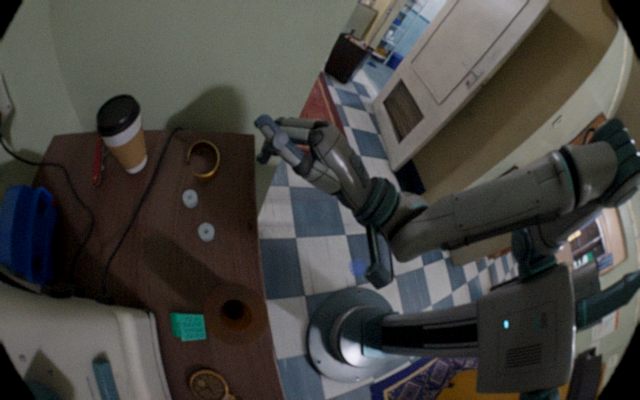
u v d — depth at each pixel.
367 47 1.864
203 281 0.209
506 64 0.772
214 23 0.232
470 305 0.478
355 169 0.221
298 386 0.678
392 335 0.744
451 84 1.081
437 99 1.206
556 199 0.102
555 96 0.465
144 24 0.177
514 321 0.216
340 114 1.776
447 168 1.361
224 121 0.430
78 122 0.245
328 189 0.219
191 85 0.323
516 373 0.146
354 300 0.969
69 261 0.120
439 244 0.216
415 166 1.664
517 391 0.116
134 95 0.284
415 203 0.250
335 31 0.291
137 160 0.210
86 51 0.143
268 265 0.952
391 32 2.633
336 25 0.280
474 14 0.770
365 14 1.969
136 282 0.168
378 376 0.809
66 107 0.185
